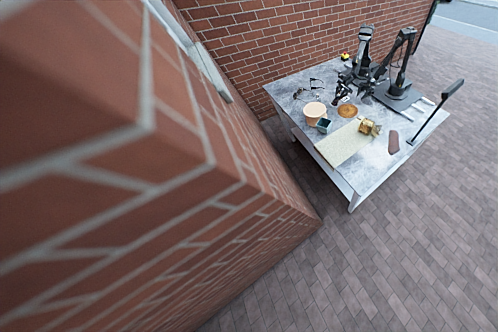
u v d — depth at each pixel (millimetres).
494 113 2431
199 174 185
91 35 127
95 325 266
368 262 1290
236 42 1462
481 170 1818
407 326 1072
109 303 247
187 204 206
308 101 1168
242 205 297
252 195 295
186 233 248
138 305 312
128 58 157
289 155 1927
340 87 1000
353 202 1029
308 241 1379
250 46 1555
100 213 144
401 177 1758
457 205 1574
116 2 212
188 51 697
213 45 1375
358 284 1206
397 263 1287
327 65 1505
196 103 263
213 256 378
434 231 1431
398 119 1058
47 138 94
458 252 1333
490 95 2719
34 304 165
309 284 1205
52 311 187
